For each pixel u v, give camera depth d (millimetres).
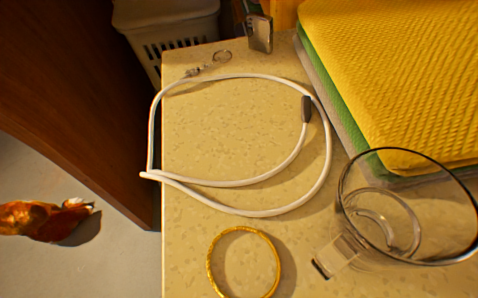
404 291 226
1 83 567
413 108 249
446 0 333
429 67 276
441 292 226
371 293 227
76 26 881
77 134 759
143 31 1028
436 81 265
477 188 271
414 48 295
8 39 618
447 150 222
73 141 734
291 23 483
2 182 1391
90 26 975
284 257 247
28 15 694
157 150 1165
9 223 994
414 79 269
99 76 963
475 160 232
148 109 1466
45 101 660
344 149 306
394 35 309
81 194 1320
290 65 392
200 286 239
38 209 1037
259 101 357
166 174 296
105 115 951
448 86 260
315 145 312
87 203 1290
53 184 1363
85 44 910
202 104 361
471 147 223
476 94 252
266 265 244
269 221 266
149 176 305
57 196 1323
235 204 279
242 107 353
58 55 751
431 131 234
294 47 414
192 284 240
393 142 230
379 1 349
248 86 374
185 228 268
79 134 769
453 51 286
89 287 1086
